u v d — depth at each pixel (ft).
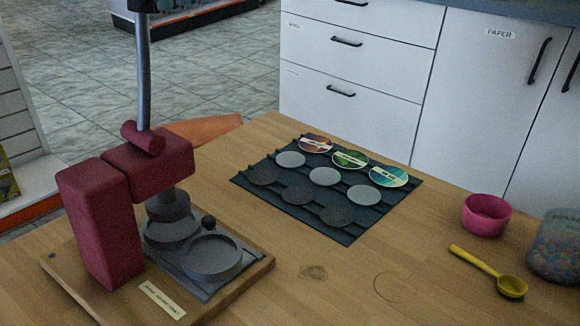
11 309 2.176
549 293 2.226
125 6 12.855
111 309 2.069
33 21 14.055
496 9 5.408
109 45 12.706
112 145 8.768
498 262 2.374
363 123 7.401
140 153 2.021
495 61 5.712
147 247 2.330
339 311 2.134
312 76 7.686
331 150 3.175
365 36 6.709
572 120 5.469
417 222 2.609
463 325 2.081
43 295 2.234
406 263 2.366
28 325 2.106
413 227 2.577
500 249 2.445
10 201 6.944
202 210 2.592
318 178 2.866
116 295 2.129
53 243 2.506
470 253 2.422
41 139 7.736
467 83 6.037
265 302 2.175
